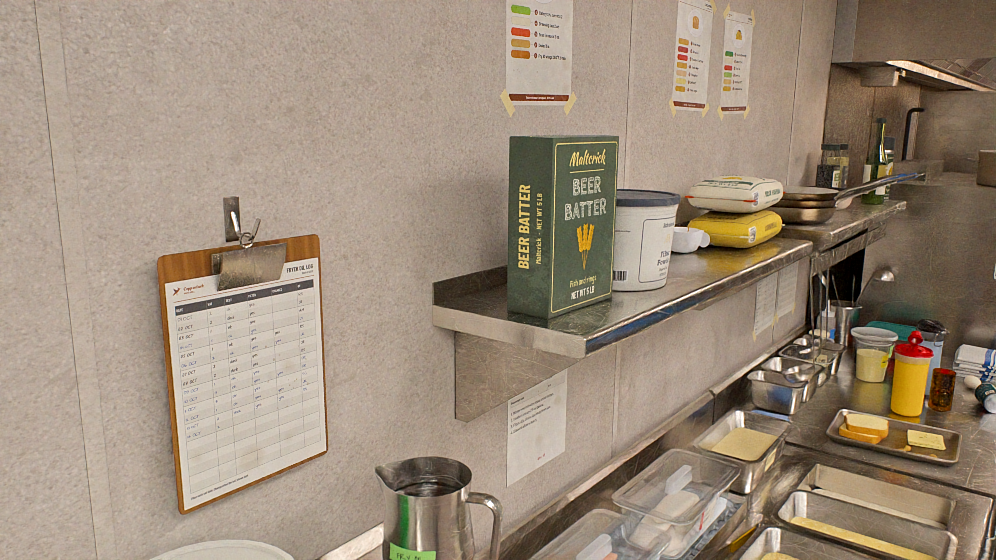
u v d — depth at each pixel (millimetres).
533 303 1190
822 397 2497
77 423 824
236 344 935
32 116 748
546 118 1455
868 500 1947
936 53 2727
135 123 829
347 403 1141
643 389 1978
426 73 1178
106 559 870
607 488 1755
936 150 3841
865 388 2586
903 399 2327
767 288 2682
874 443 2134
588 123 1579
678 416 2068
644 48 1728
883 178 2256
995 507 1862
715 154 2147
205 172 904
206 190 908
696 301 1397
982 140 3716
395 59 1122
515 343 1166
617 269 1364
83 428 828
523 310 1204
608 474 1749
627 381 1896
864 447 2103
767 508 1779
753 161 2402
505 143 1363
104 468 853
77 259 798
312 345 1031
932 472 1971
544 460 1622
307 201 1029
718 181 1845
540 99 1429
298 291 1000
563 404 1654
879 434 2136
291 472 1072
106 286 829
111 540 871
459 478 1093
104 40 792
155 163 853
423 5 1153
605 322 1165
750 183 1804
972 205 2858
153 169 852
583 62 1532
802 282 3050
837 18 2905
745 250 1823
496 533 1022
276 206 991
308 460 1054
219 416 929
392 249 1172
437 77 1199
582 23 1509
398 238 1179
